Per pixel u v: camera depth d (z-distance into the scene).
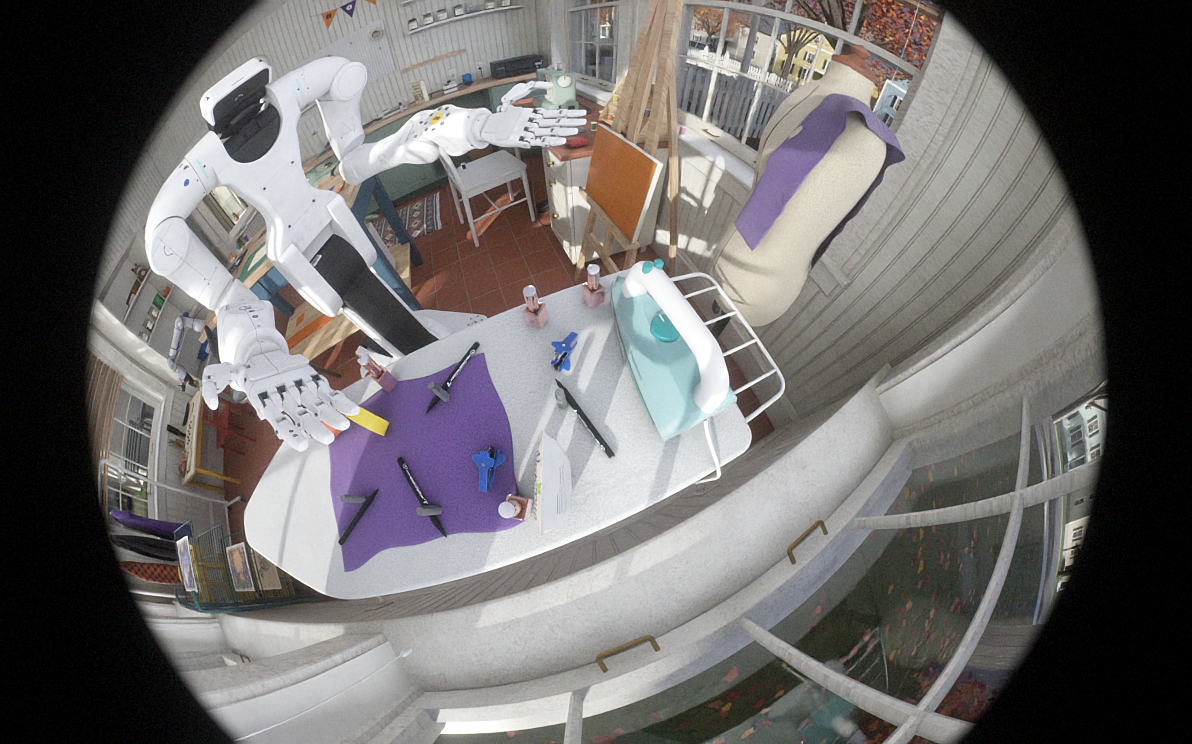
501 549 0.335
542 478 0.198
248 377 0.133
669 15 0.307
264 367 0.150
